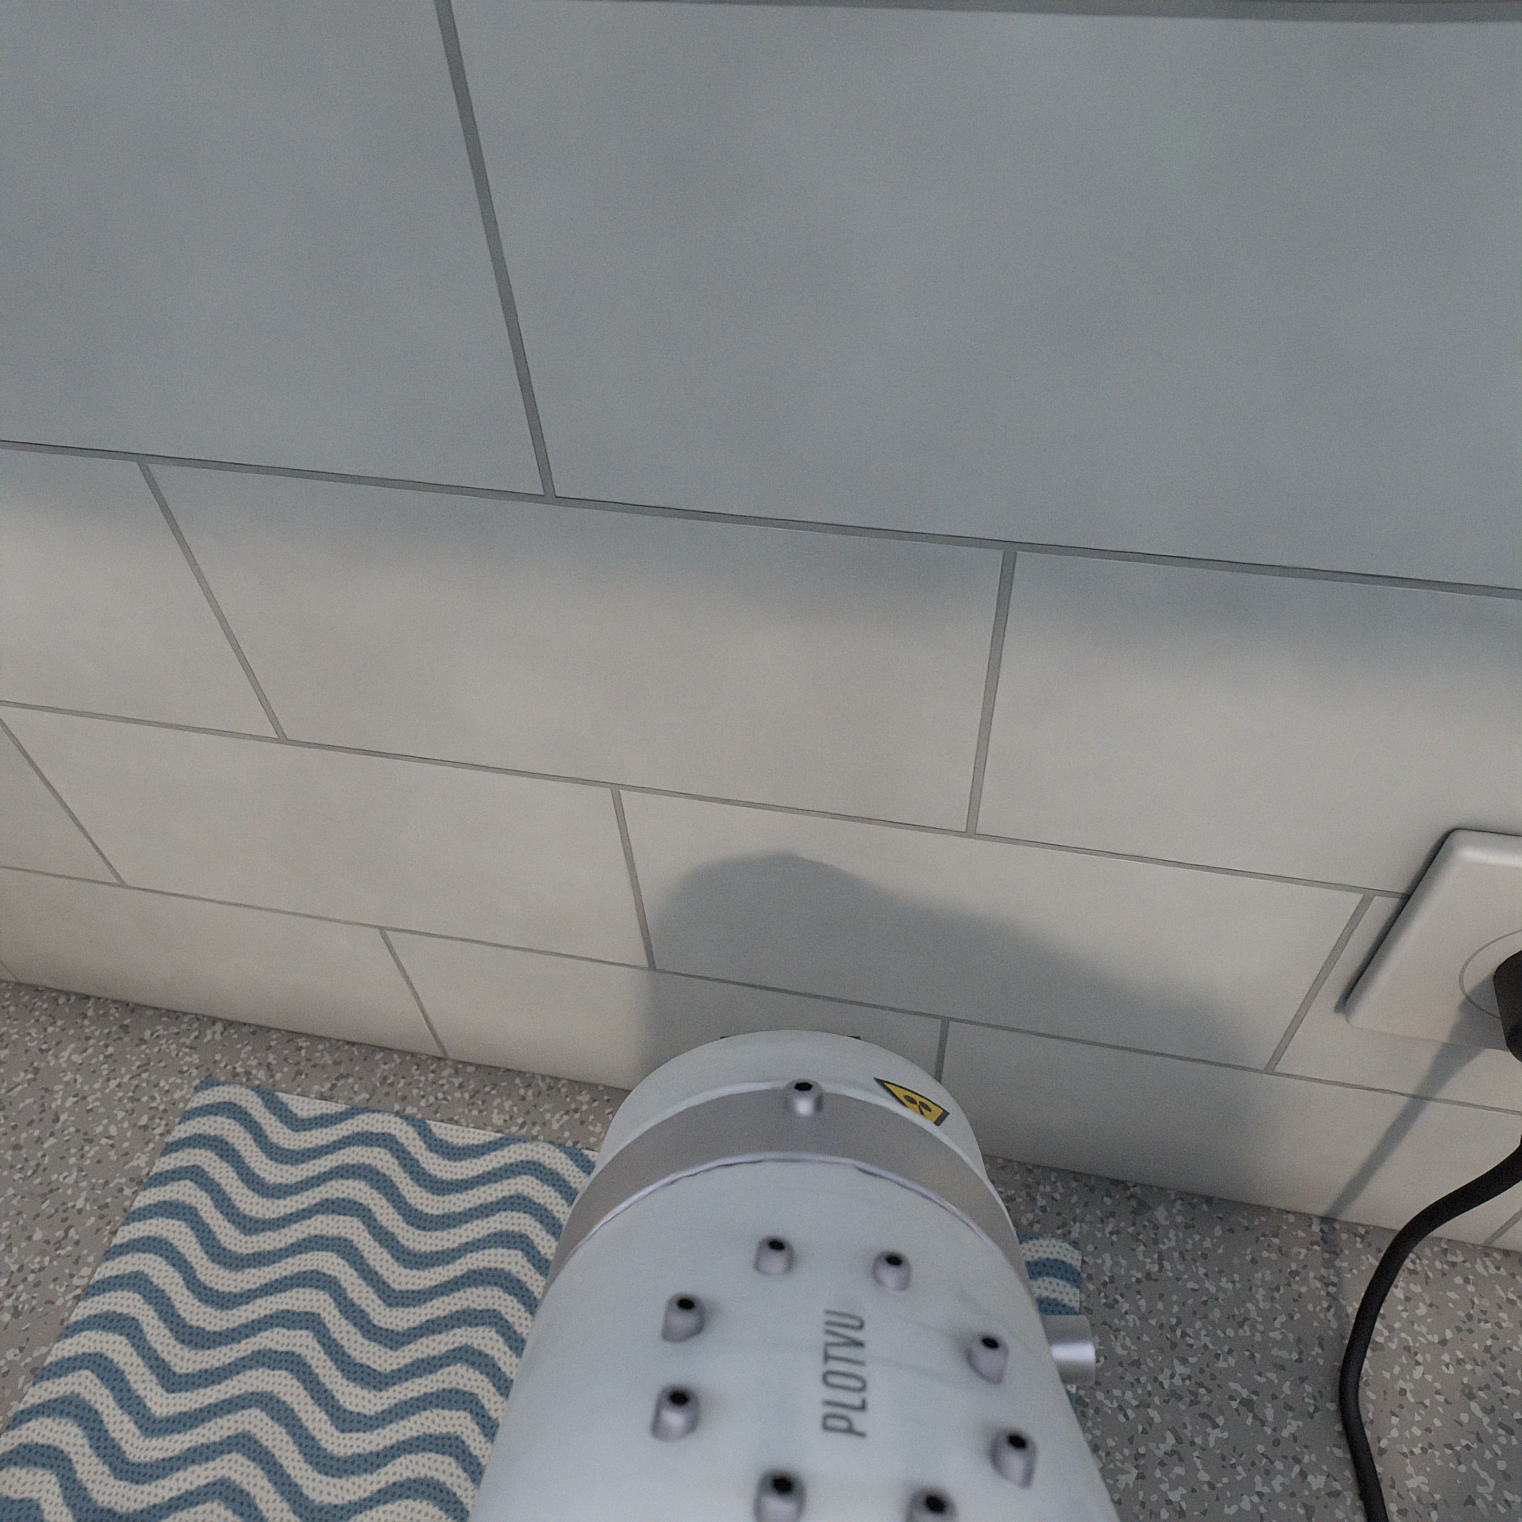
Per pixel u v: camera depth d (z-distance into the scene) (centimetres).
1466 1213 42.5
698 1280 14.4
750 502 25.5
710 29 18.8
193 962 48.4
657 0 18.7
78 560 31.4
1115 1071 40.1
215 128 21.7
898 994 39.3
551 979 43.4
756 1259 14.5
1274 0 17.1
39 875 45.4
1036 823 31.5
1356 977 33.6
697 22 18.8
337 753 35.5
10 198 23.7
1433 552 23.1
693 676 29.9
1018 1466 12.1
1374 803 28.4
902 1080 22.9
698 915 38.2
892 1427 12.2
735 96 19.5
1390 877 30.3
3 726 38.1
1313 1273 43.7
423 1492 40.1
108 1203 47.1
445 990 45.8
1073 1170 46.3
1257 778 28.6
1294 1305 43.0
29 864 44.9
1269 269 19.8
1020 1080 41.9
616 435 24.9
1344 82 17.6
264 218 22.9
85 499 29.6
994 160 19.4
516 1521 11.7
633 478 25.7
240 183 22.4
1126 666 26.8
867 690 29.0
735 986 41.1
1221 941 33.6
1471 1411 40.7
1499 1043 33.0
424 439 26.0
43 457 28.8
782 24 18.6
